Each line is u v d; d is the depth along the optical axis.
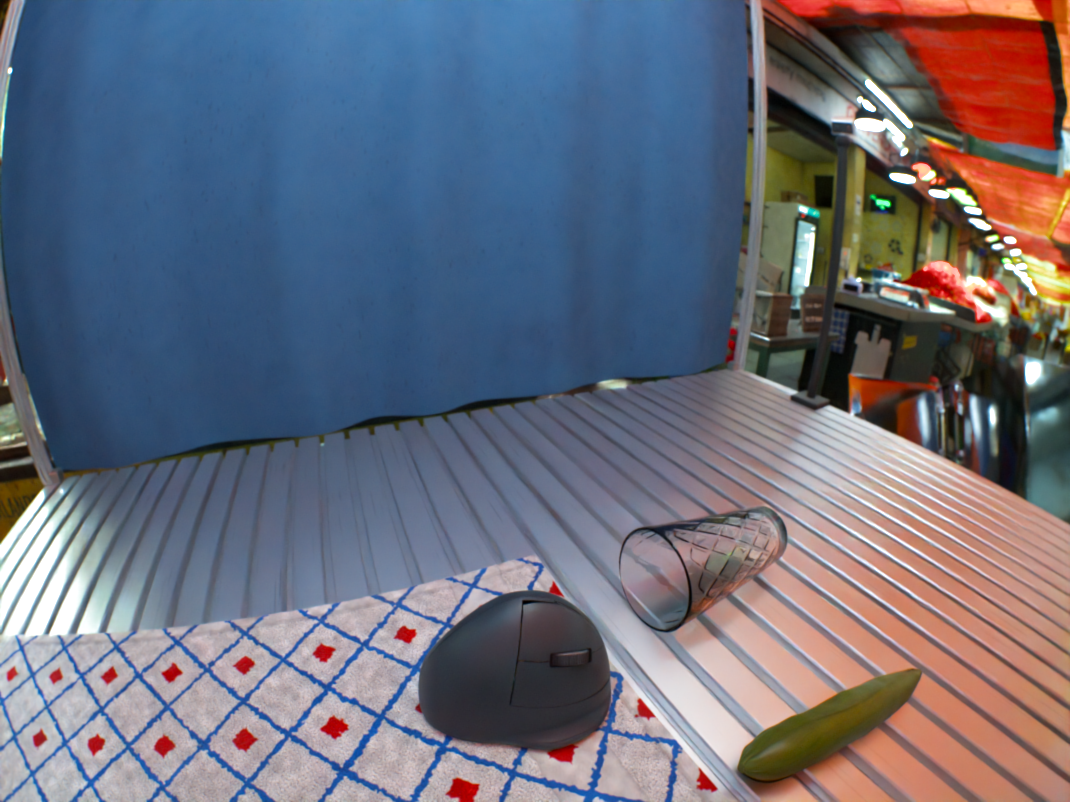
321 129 0.434
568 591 0.338
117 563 0.273
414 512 0.414
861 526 0.377
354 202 0.504
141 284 0.391
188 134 0.361
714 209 0.749
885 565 0.316
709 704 0.220
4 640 0.133
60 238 0.299
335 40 0.394
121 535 0.309
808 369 2.619
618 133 0.632
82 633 0.189
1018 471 0.886
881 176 3.474
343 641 0.256
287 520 0.390
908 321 1.828
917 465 0.489
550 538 0.386
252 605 0.275
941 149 2.951
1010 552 0.284
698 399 0.724
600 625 0.296
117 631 0.207
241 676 0.209
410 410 0.632
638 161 0.669
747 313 0.848
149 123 0.323
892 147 3.130
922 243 4.363
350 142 0.469
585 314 0.725
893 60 1.740
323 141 0.442
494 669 0.194
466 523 0.403
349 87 0.437
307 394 0.537
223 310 0.465
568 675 0.199
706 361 0.887
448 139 0.516
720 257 0.811
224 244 0.436
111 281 0.364
